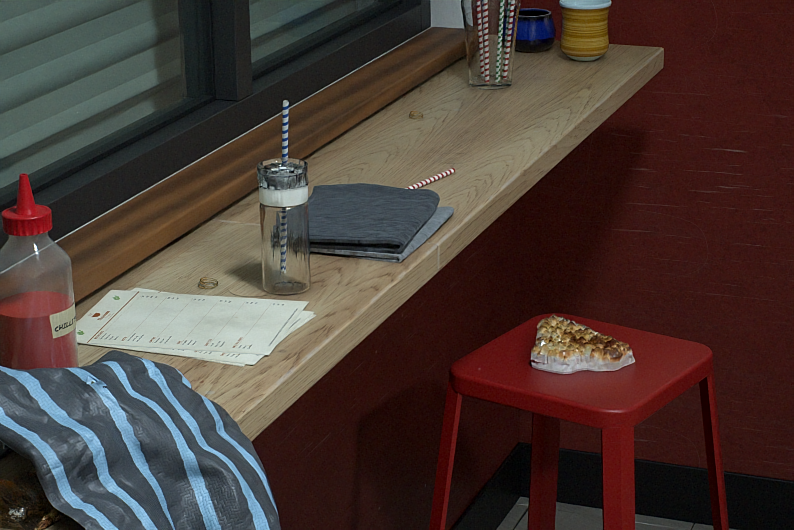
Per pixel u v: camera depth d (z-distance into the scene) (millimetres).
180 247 2113
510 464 3518
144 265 2056
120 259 2003
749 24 3184
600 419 2357
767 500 3426
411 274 2041
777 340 3335
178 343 1829
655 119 3293
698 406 3427
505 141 2515
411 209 2157
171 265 2055
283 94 2555
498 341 2575
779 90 3200
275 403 1737
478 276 3250
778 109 3210
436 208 2208
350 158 2447
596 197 3375
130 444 1531
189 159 2316
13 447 1477
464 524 3292
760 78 3205
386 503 2936
